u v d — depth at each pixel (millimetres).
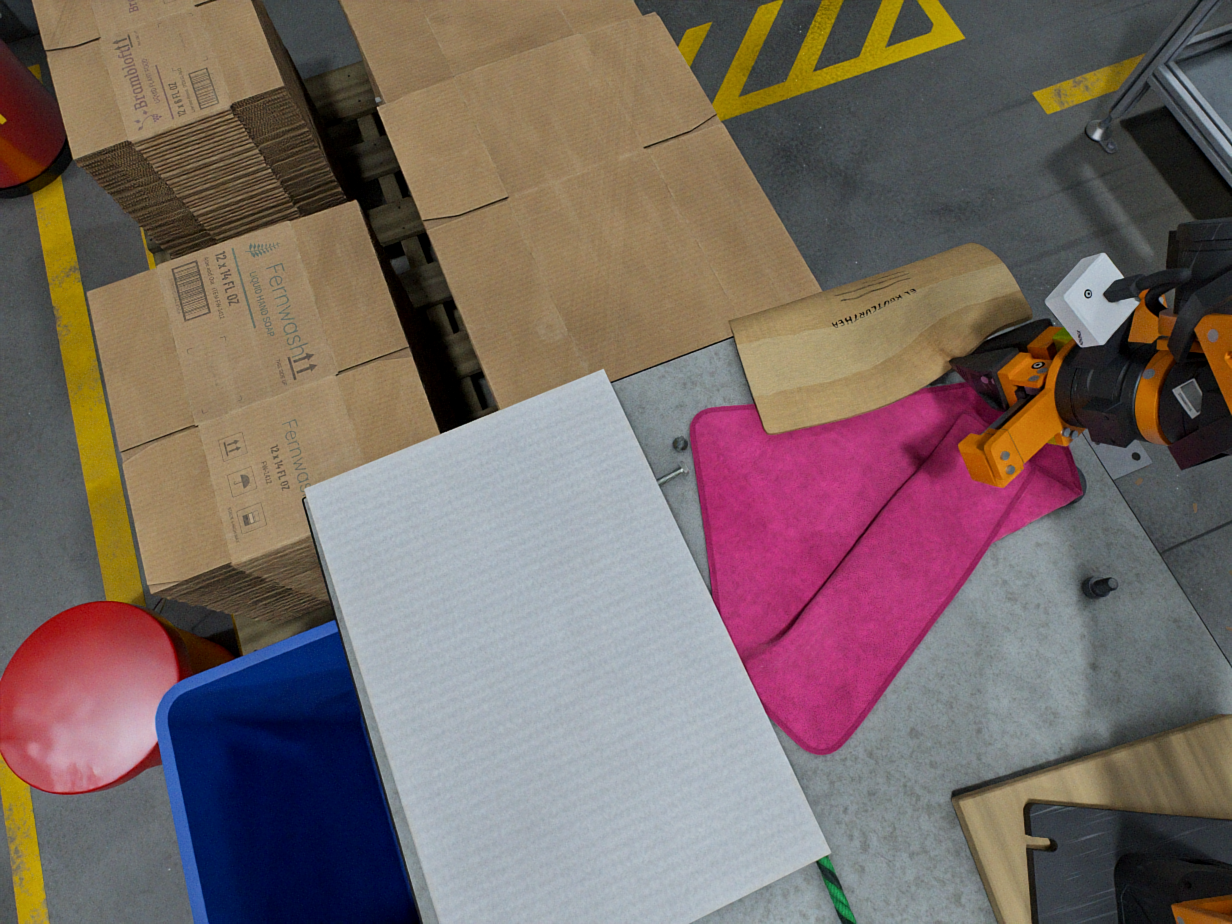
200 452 997
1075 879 477
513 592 482
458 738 455
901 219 1693
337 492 505
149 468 992
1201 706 532
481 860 433
